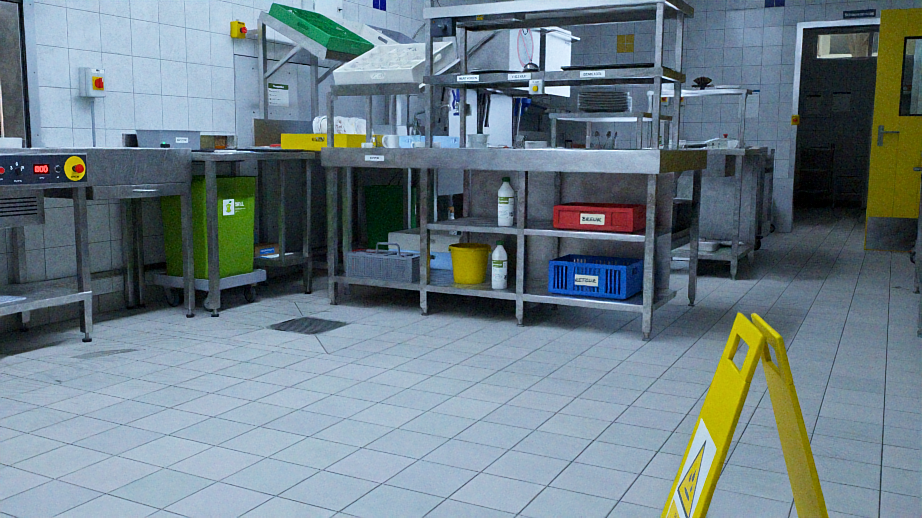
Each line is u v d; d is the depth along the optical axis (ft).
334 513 6.820
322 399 9.862
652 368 11.345
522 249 13.710
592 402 9.822
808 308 15.662
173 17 15.794
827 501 7.119
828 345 12.739
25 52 13.024
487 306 15.628
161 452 8.135
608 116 14.045
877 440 8.613
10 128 13.394
